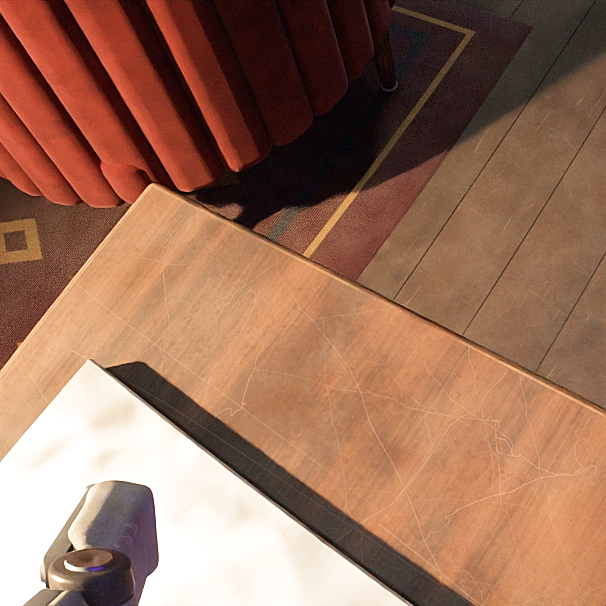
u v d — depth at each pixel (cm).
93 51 94.7
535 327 122.7
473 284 127.9
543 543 37.5
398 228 135.0
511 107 141.1
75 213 150.0
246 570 38.3
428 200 136.2
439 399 41.7
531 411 40.4
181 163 112.7
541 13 149.3
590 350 119.3
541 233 129.3
